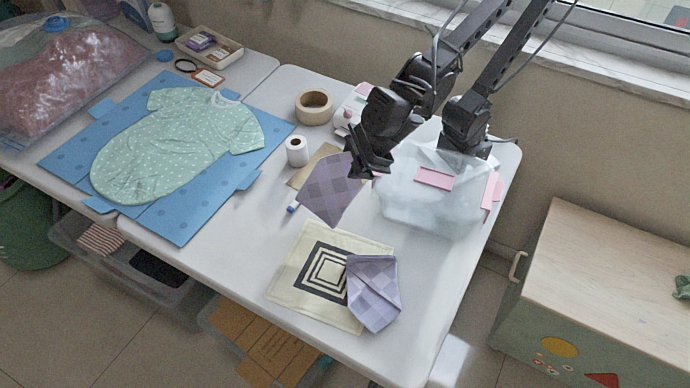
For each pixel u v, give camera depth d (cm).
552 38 115.0
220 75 130.5
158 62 134.2
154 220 97.4
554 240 128.6
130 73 130.7
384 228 97.4
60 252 170.7
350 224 98.0
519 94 123.9
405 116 72.4
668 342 110.3
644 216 132.0
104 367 150.8
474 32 73.4
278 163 109.0
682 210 124.3
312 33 145.9
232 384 147.7
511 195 153.2
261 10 149.9
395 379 77.7
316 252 93.3
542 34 116.0
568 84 114.8
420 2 125.7
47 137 114.0
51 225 162.0
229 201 101.7
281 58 161.8
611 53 110.8
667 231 131.8
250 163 108.0
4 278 171.2
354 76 150.2
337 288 88.2
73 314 162.4
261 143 111.9
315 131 116.2
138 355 153.4
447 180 90.5
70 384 147.3
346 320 84.2
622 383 126.8
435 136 115.4
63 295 167.0
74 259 176.6
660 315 114.6
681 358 107.8
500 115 132.0
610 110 114.1
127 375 149.2
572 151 128.5
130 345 155.5
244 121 116.8
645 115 110.5
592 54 110.7
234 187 103.3
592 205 138.8
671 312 115.2
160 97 122.2
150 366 151.1
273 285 88.5
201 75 129.7
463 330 159.8
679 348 109.3
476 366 152.0
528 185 146.1
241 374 125.6
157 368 150.7
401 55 134.4
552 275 121.5
